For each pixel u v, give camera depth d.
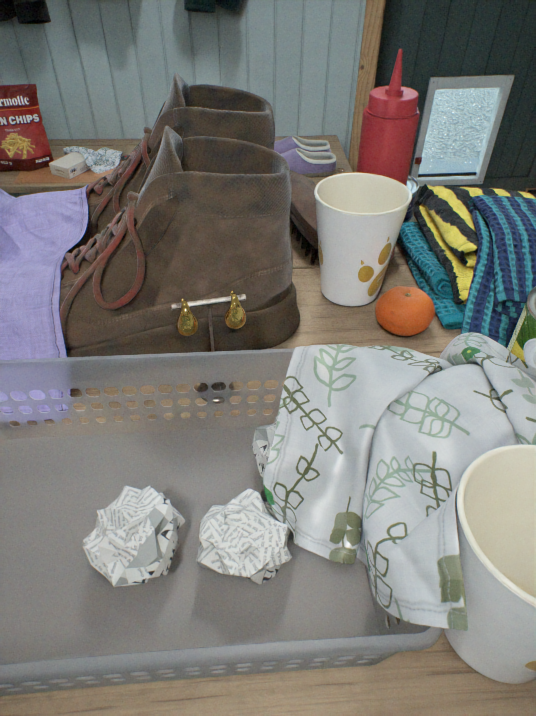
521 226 0.523
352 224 0.471
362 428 0.338
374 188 0.528
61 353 0.442
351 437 0.354
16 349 0.445
